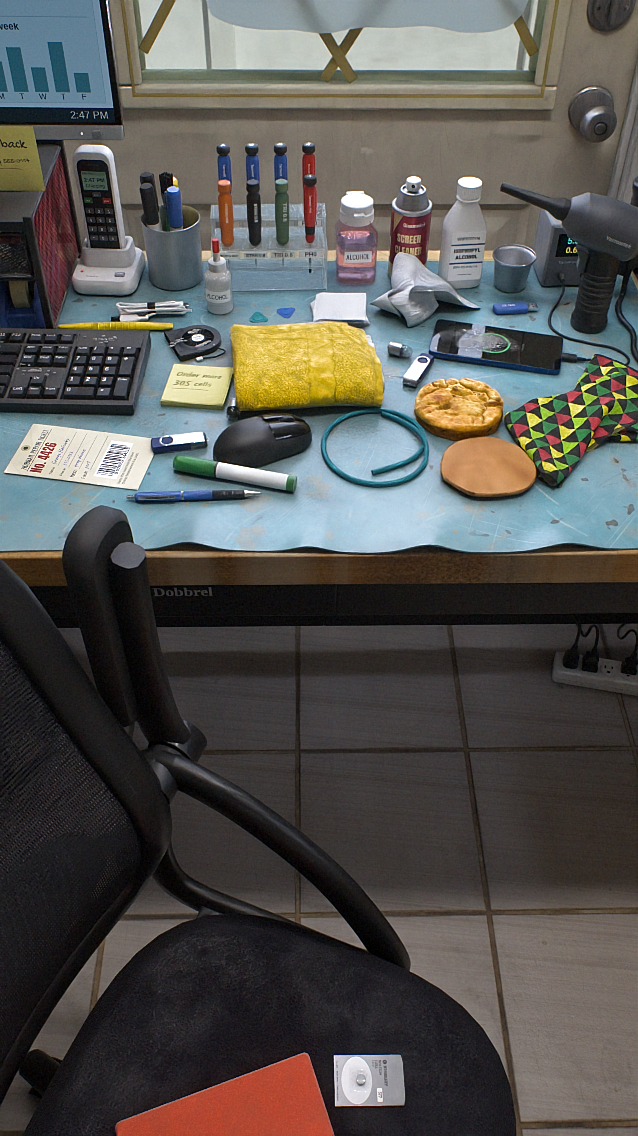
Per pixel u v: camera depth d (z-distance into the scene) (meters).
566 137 1.513
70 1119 0.923
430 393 1.151
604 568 1.020
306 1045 0.967
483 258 1.409
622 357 1.239
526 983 1.500
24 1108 1.375
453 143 1.517
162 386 1.188
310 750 1.785
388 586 1.066
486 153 1.529
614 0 1.352
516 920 1.568
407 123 1.494
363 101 1.456
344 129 1.498
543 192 1.575
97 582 0.807
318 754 1.777
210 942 1.039
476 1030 1.000
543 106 1.466
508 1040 1.444
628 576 1.029
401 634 1.973
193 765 0.961
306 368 1.139
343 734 1.807
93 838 0.898
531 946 1.539
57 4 1.044
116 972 1.505
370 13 1.379
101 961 1.517
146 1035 0.974
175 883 1.150
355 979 1.014
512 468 1.074
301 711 1.841
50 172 1.238
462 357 1.221
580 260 1.219
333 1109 0.928
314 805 1.706
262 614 1.095
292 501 1.049
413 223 1.289
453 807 1.706
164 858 1.114
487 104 1.463
